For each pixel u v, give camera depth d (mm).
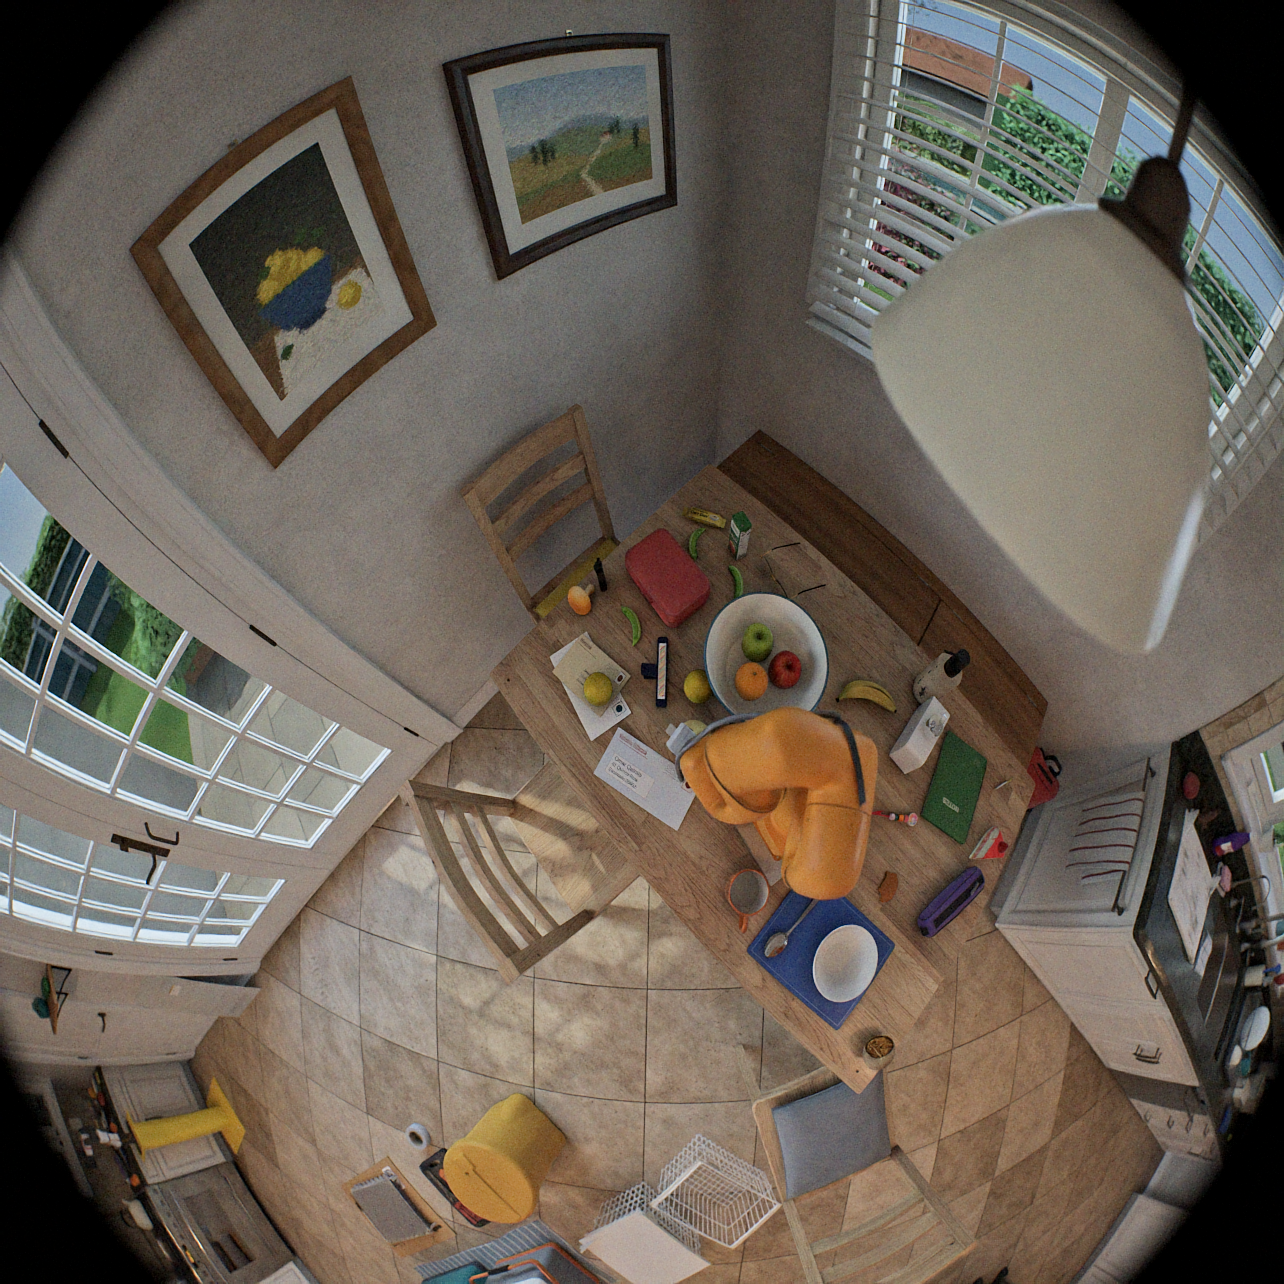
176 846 733
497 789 1680
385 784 1579
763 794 516
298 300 471
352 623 1044
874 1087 739
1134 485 92
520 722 1780
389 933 1455
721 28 484
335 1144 972
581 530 1645
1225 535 283
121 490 330
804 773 409
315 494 754
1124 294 62
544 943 761
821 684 881
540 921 858
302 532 774
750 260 1138
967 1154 793
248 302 390
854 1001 682
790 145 722
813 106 580
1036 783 1144
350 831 1537
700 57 552
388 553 1024
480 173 545
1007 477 141
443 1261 723
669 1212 929
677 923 1443
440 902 1510
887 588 1368
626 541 1145
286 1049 1167
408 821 1644
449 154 483
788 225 941
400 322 671
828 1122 709
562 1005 1343
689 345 1399
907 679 940
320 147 298
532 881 1534
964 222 577
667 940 1421
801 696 923
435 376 828
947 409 160
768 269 1116
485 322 830
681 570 1011
